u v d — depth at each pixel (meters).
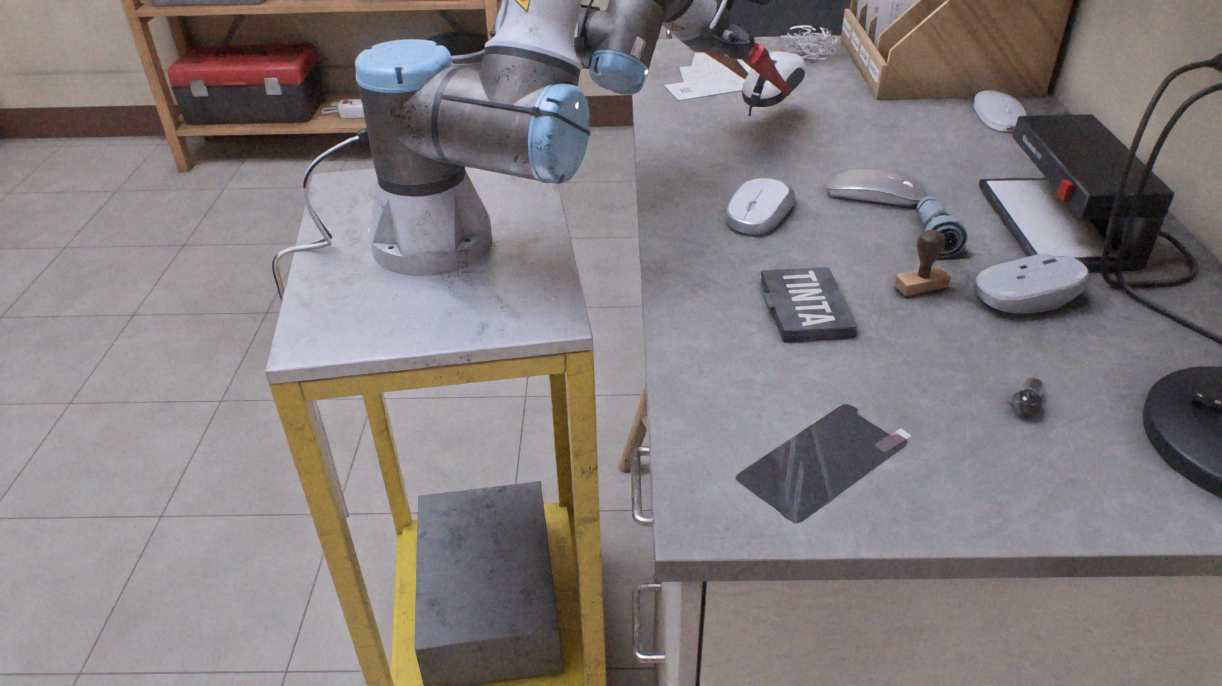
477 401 1.940
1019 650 0.729
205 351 2.105
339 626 1.497
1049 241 0.956
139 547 1.641
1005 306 0.860
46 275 2.385
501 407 1.923
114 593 1.561
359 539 1.643
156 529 1.674
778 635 0.719
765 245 0.987
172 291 2.310
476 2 2.531
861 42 1.369
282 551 1.626
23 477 1.791
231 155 2.940
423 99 0.824
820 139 1.196
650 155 1.170
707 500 0.693
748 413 0.771
